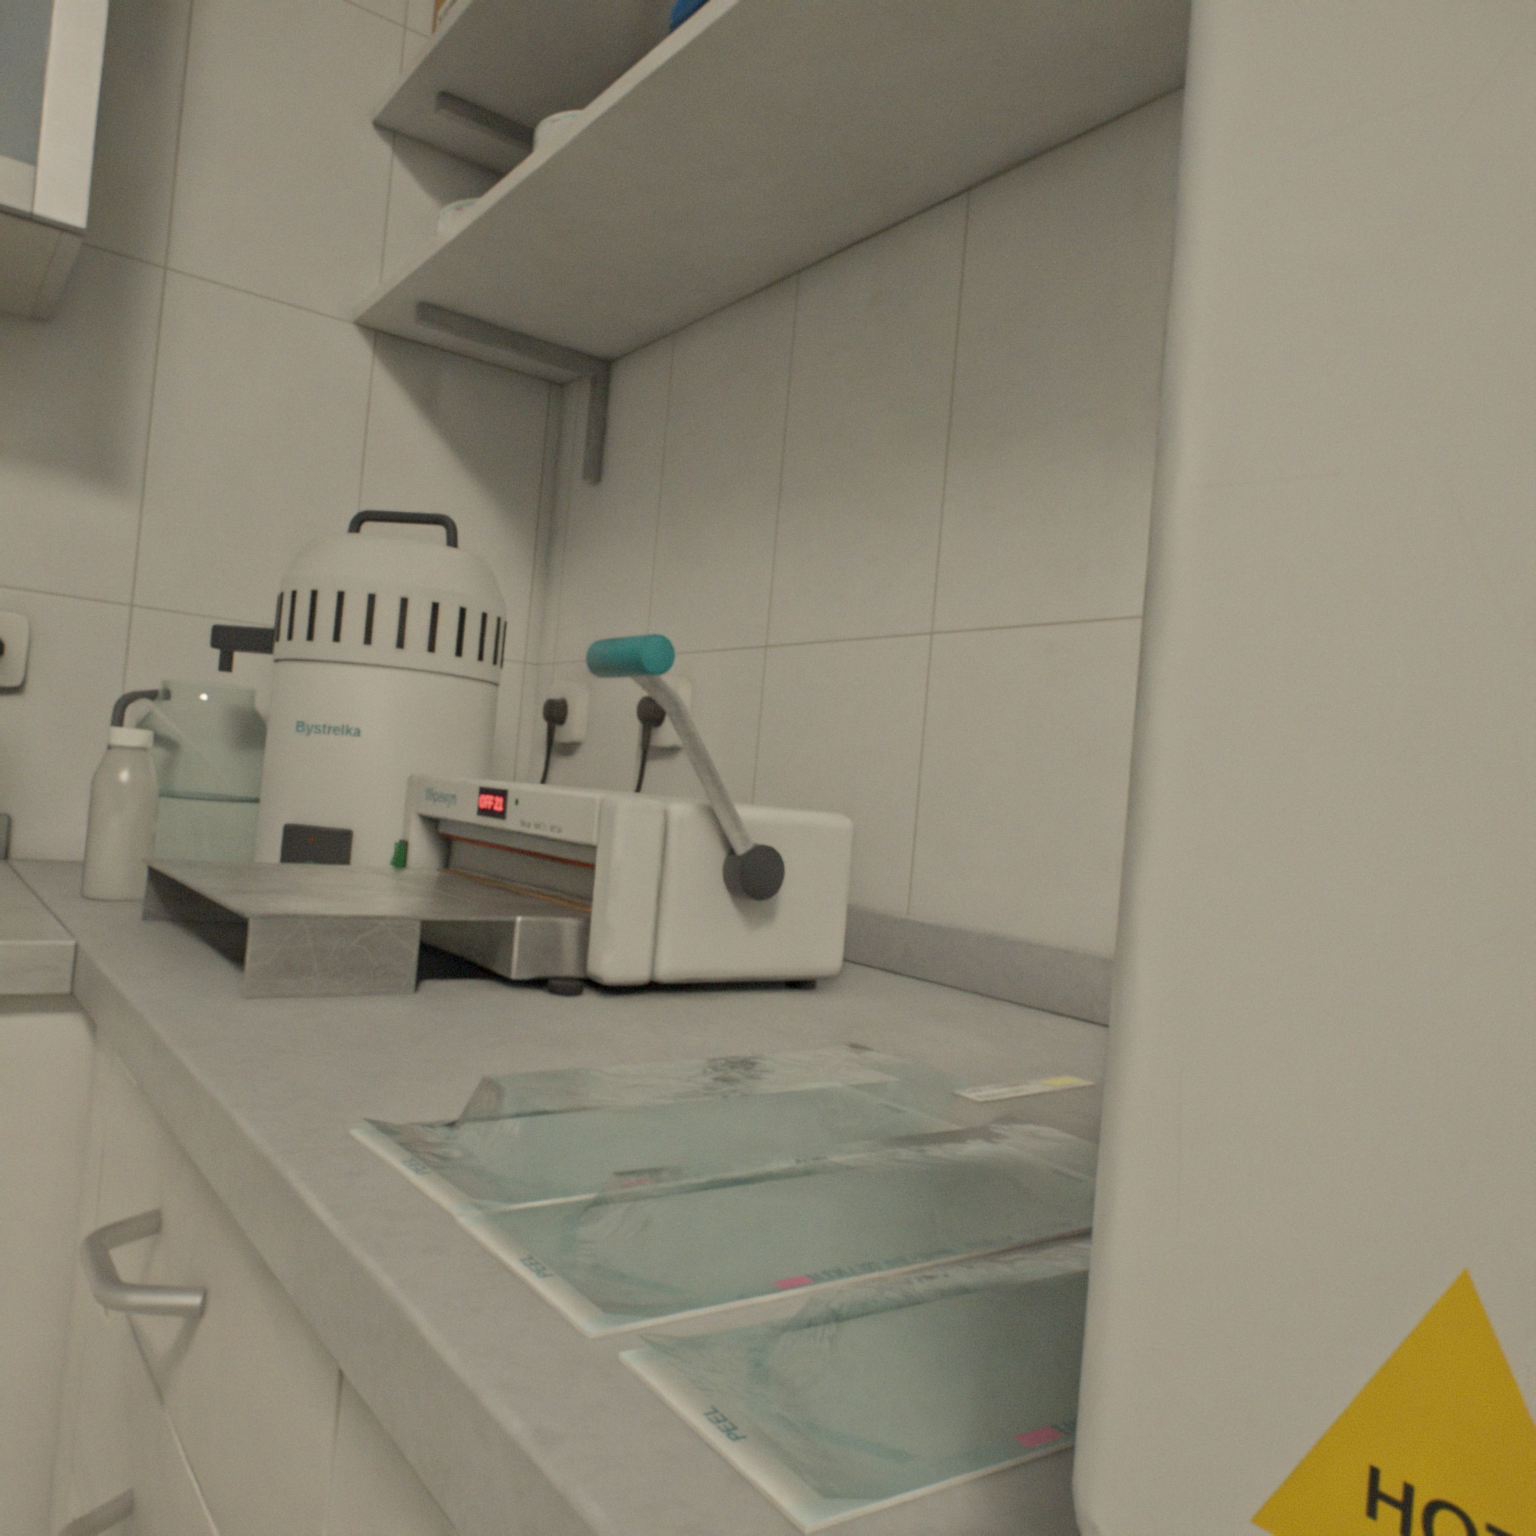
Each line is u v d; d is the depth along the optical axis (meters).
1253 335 0.176
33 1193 0.866
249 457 1.501
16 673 1.350
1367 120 0.165
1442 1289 0.145
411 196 1.607
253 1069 0.554
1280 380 0.172
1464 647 0.149
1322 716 0.163
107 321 1.406
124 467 1.421
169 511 1.451
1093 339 0.966
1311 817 0.163
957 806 1.043
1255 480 0.174
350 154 1.560
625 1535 0.236
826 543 1.221
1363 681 0.158
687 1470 0.260
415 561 1.242
